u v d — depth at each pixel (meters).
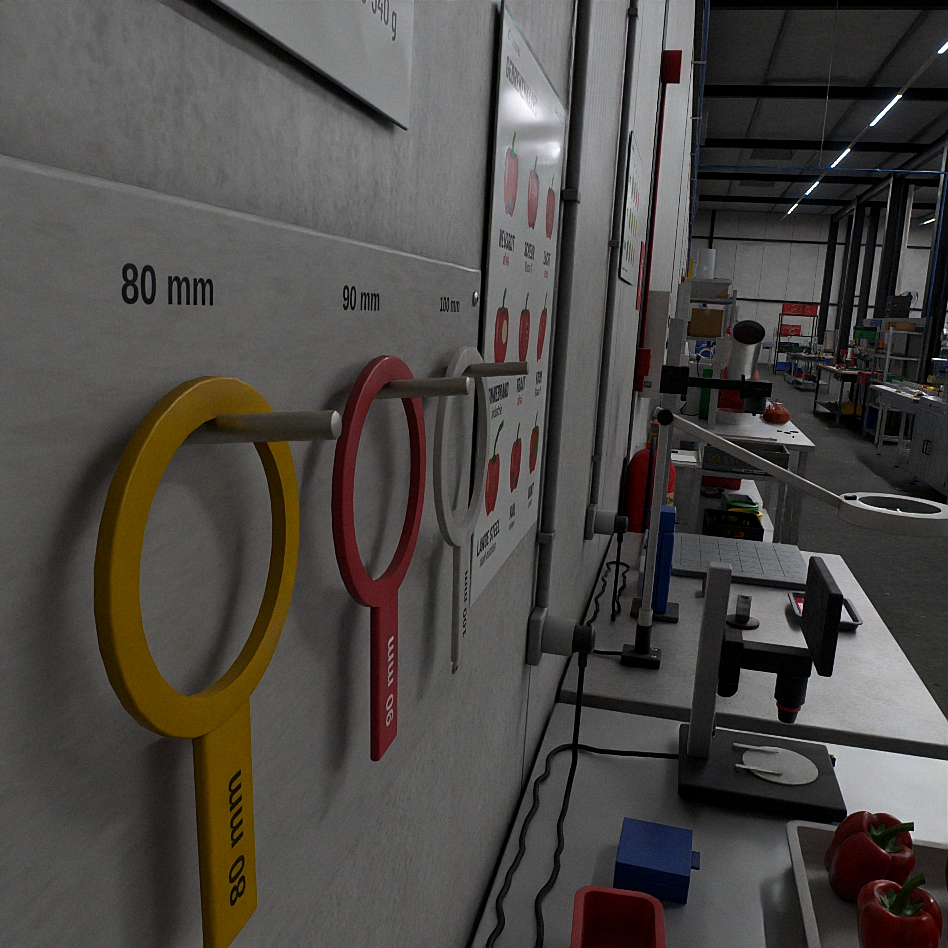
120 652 0.200
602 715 1.344
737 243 34.492
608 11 1.236
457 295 0.527
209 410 0.232
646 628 1.541
